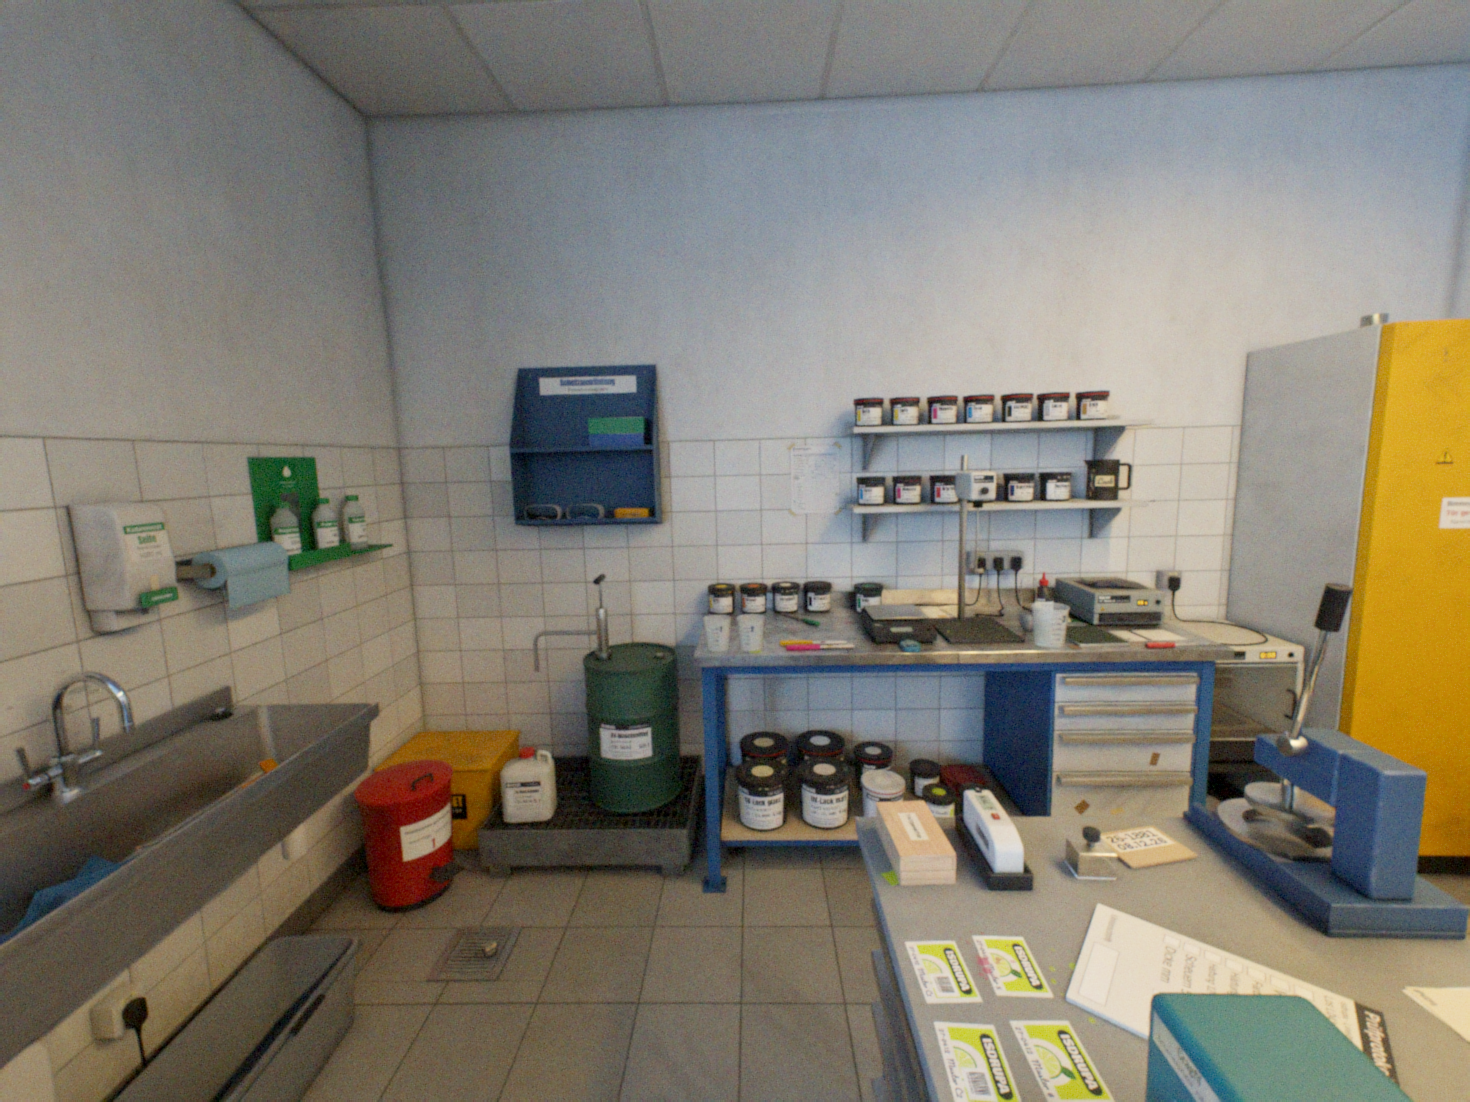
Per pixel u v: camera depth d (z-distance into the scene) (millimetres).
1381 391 2103
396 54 2231
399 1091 1619
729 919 2175
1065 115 2552
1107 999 797
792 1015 1800
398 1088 1627
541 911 2239
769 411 2739
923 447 2739
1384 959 863
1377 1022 763
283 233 2152
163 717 1668
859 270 2652
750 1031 1754
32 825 1295
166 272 1722
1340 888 926
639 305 2696
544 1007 1848
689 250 2661
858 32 2169
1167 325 2646
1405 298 2607
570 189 2643
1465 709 2211
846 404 2725
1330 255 2593
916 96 2558
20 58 1403
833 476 2763
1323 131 2535
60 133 1475
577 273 2686
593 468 2786
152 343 1676
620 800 2473
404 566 2831
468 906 2276
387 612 2694
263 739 1867
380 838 2199
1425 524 2133
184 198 1784
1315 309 2622
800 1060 1668
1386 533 2140
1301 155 2548
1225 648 2115
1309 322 2629
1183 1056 535
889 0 2024
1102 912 944
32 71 1424
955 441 2731
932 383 2703
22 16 1410
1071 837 1137
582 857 2383
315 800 1630
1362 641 2190
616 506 2806
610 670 2406
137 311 1639
